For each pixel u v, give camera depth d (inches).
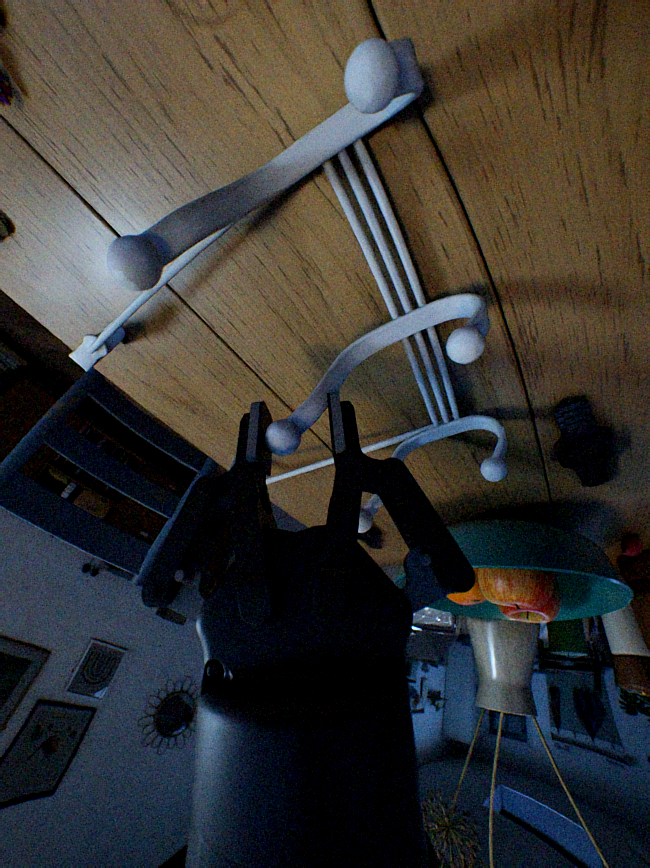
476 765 183.45
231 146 4.65
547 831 130.60
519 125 3.46
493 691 14.08
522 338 6.06
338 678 3.18
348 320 6.97
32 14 3.70
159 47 3.64
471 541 9.51
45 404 61.03
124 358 10.30
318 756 2.18
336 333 7.34
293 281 6.54
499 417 7.98
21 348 63.12
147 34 3.56
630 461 7.69
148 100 4.21
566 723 182.27
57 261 7.48
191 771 73.43
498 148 3.76
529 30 2.81
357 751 2.27
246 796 2.04
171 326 8.52
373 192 4.56
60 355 60.91
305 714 2.42
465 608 14.79
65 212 6.22
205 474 26.39
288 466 13.30
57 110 4.52
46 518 18.30
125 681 70.28
